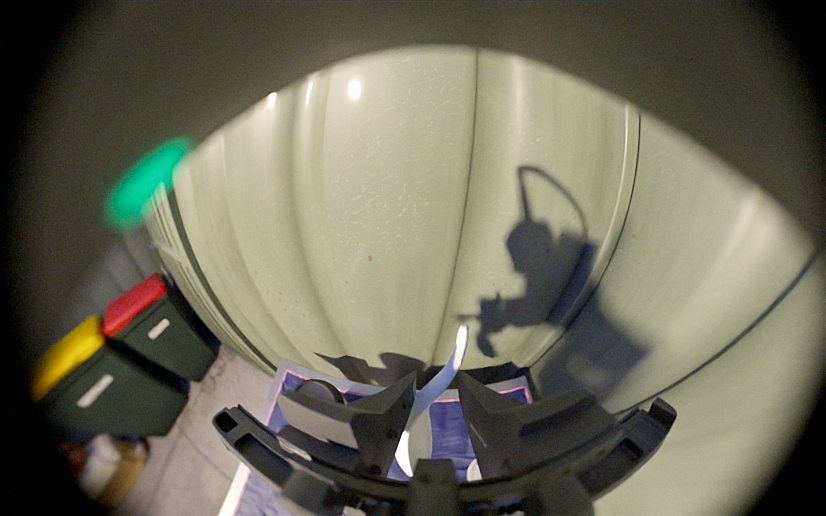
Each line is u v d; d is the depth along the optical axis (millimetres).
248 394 424
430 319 211
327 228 168
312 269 205
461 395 70
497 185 162
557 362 192
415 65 93
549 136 116
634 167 88
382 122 117
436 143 126
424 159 132
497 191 164
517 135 138
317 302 230
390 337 232
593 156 118
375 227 157
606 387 80
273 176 132
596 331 136
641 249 87
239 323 296
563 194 141
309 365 388
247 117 90
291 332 254
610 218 126
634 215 98
